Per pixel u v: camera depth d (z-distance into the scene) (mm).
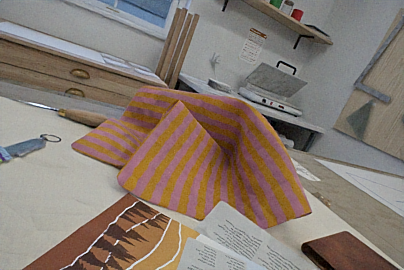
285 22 2378
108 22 1931
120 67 1624
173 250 207
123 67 1635
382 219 479
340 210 440
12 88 396
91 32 1916
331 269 253
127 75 1534
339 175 678
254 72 2307
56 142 291
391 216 517
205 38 2266
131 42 2050
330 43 2492
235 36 2365
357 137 2144
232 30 2330
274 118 2150
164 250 203
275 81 2440
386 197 643
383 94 2012
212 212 265
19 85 417
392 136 1926
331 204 451
